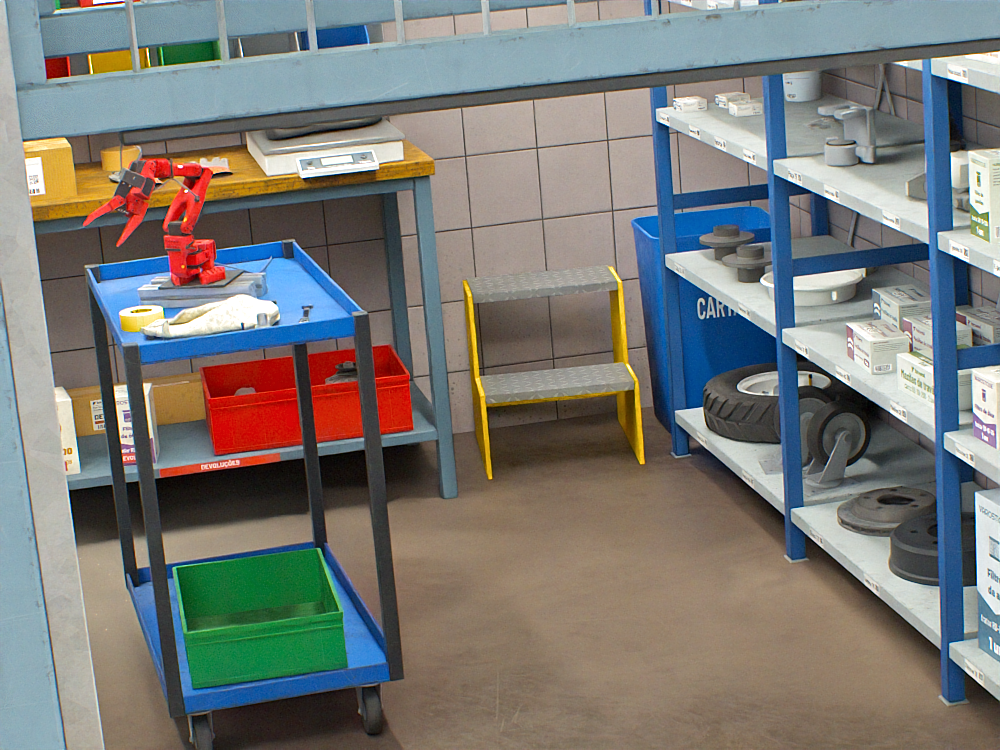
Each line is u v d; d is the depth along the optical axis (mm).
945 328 4262
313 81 1290
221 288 4587
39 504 1300
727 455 5705
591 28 1319
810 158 5044
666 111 5851
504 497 5942
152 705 4770
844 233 6012
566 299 6521
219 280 4607
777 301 5155
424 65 1301
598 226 6491
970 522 4857
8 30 1235
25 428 1288
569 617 5079
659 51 1330
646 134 6457
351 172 5682
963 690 4456
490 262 6446
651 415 6566
